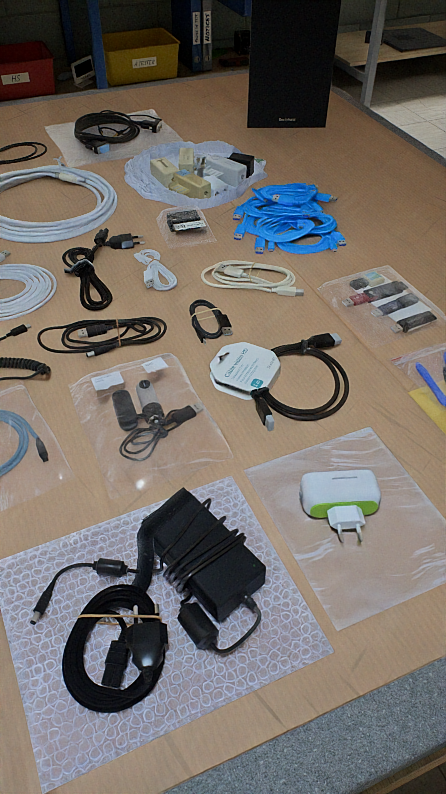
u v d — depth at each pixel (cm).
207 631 53.1
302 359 81.7
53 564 60.3
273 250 99.7
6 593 58.1
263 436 72.2
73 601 57.7
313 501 62.4
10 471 68.1
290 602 57.5
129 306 89.1
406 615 57.1
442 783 113.3
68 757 48.6
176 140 128.6
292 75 126.4
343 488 63.0
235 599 55.0
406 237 103.3
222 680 52.9
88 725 50.3
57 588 58.6
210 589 54.4
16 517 64.0
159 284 92.5
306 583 59.2
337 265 97.2
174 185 110.5
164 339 84.1
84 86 302.8
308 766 49.0
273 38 121.4
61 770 48.0
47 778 47.6
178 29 320.9
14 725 50.2
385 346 83.7
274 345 83.6
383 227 105.4
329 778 48.4
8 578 59.2
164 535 58.2
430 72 378.9
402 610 57.5
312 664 53.9
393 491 66.9
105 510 64.7
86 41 323.8
